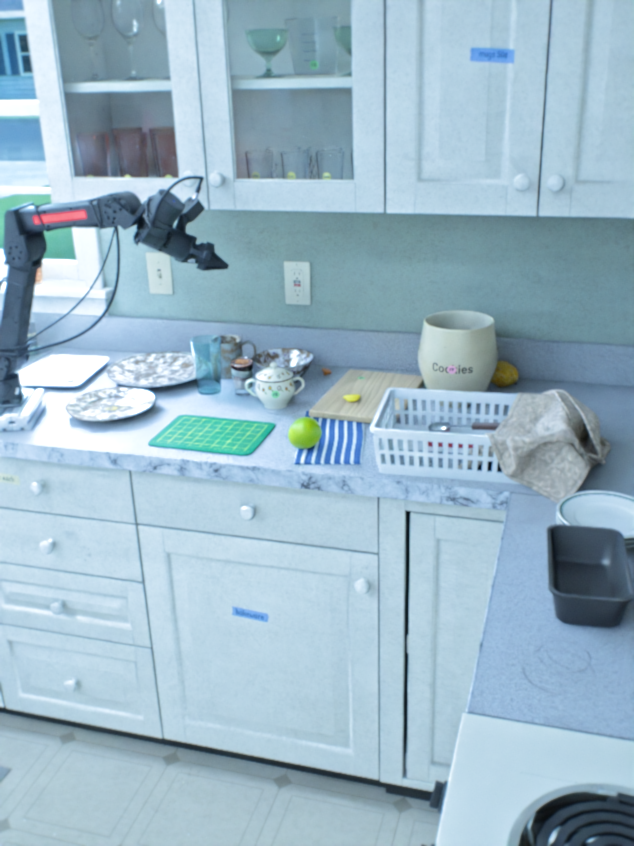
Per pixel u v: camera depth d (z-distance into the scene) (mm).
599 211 1758
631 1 1607
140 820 2163
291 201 1925
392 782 2112
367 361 2345
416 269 2235
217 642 2098
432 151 1806
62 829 2146
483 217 2140
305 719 2113
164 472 1901
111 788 2259
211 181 1924
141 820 2163
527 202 1789
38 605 2220
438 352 2014
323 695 2069
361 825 2129
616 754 1075
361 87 1793
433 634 1918
